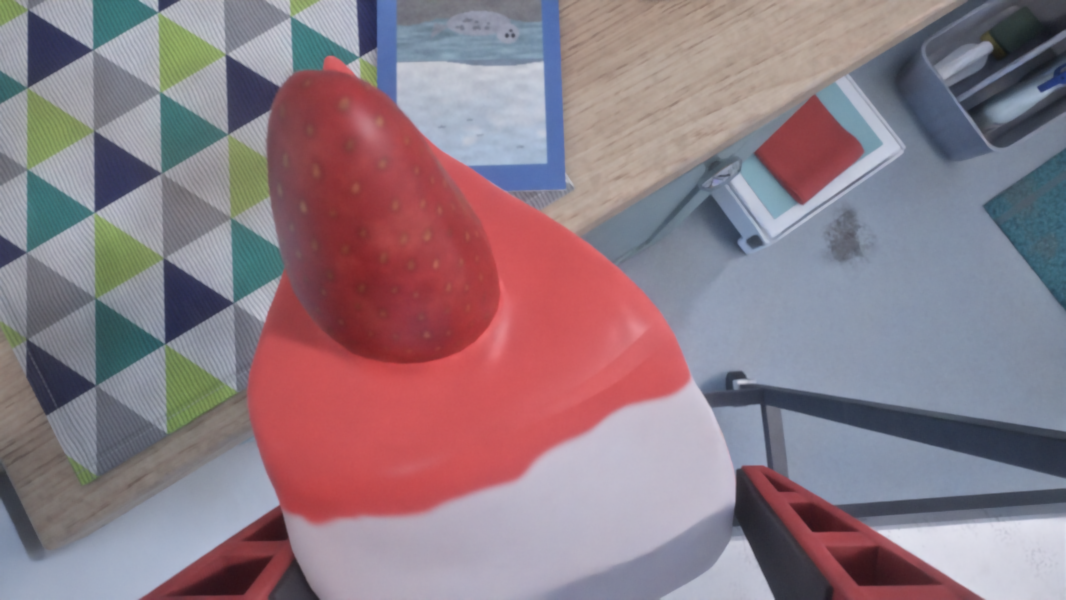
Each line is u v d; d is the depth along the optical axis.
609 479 0.082
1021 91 1.004
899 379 1.116
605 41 0.305
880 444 1.104
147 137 0.301
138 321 0.291
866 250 1.142
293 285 0.063
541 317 0.075
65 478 0.288
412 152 0.053
